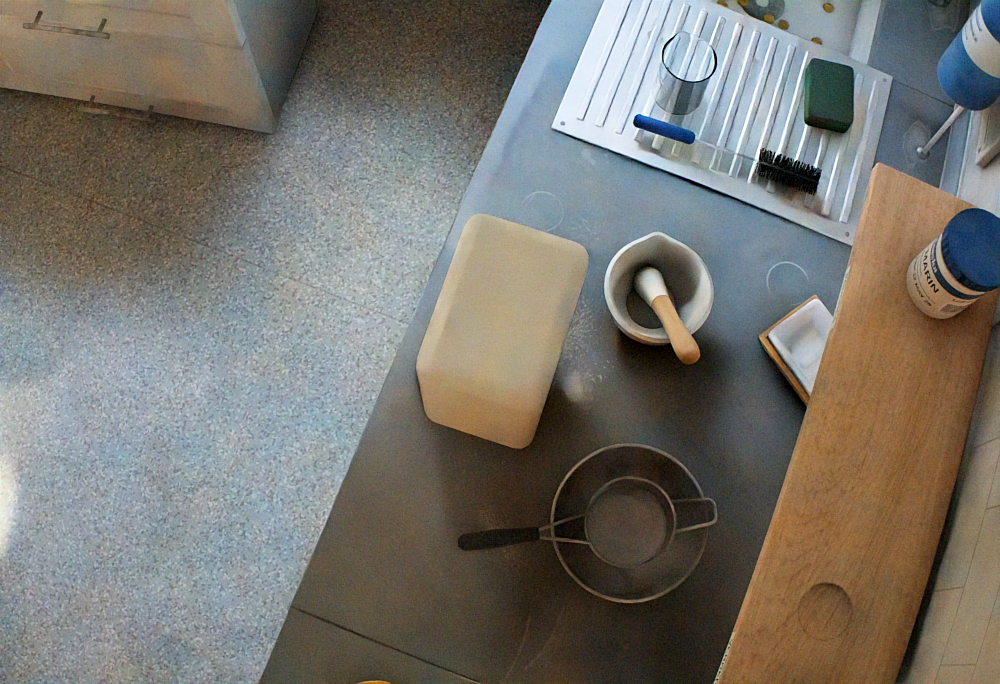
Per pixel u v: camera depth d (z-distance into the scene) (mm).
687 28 1421
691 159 1362
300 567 2101
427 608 1211
